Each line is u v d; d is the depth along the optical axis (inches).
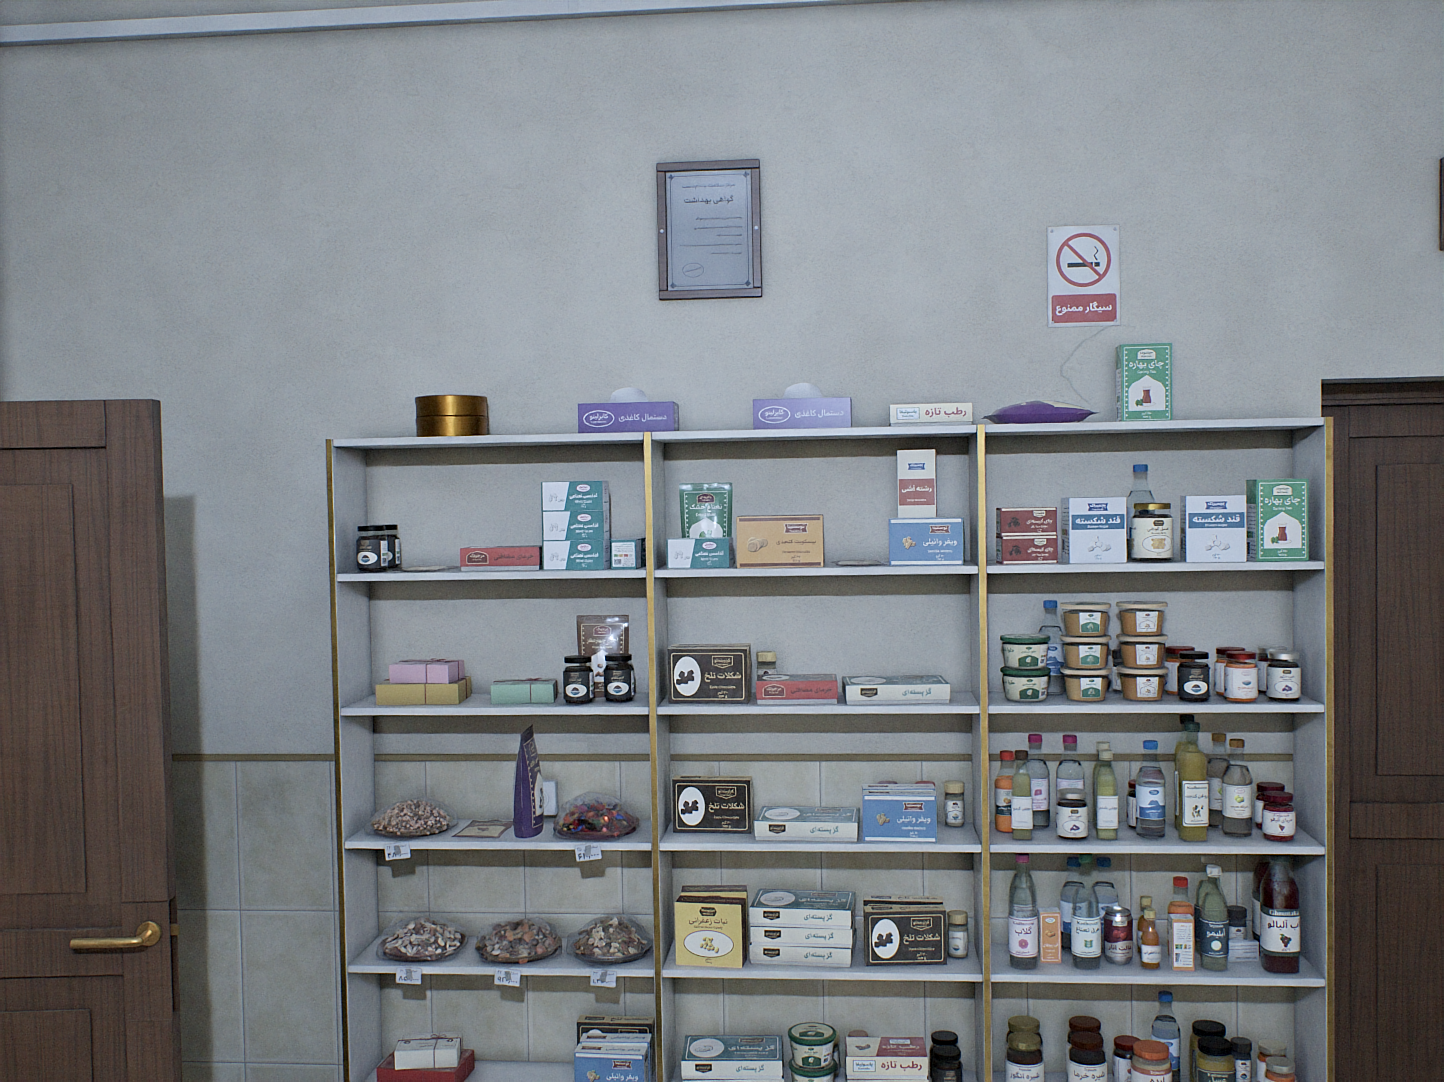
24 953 106.44
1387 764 140.23
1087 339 133.15
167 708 107.14
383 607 140.50
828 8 134.22
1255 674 125.03
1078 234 132.77
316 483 140.66
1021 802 127.76
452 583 139.75
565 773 139.42
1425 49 129.35
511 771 139.92
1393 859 140.75
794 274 135.47
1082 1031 131.83
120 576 105.64
